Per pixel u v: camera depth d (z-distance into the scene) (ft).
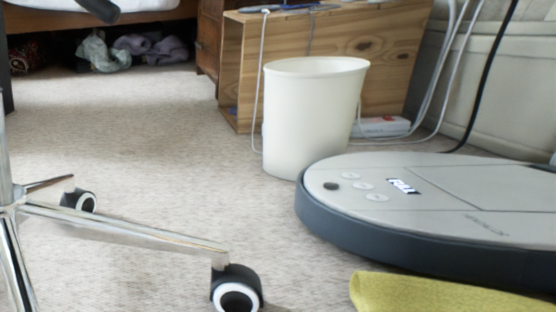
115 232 1.991
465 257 2.080
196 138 4.231
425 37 3.950
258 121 4.154
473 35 3.561
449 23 3.664
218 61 5.198
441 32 3.828
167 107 5.275
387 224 2.214
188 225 2.816
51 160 4.050
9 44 7.876
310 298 2.138
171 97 5.668
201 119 4.740
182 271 2.396
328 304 2.095
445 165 2.715
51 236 2.833
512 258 2.037
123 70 7.555
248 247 2.549
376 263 2.342
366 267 2.317
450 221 2.190
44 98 6.266
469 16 3.694
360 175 2.679
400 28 3.767
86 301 2.238
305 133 3.084
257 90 4.033
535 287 2.098
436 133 3.818
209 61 5.728
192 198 3.140
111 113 5.269
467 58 3.605
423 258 2.145
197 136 4.278
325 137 3.068
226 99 4.937
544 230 2.113
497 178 2.536
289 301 2.129
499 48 3.373
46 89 6.783
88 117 5.207
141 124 4.778
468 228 2.135
